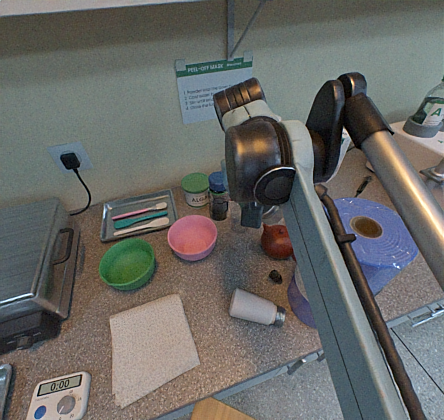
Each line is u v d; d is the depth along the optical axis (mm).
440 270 91
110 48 496
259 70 625
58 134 579
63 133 581
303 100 731
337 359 115
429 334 1207
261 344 438
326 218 133
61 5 287
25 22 431
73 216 704
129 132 630
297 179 138
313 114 160
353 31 631
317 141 152
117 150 654
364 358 93
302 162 142
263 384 1089
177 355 412
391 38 680
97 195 735
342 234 129
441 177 550
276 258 553
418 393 1042
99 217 696
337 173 797
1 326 410
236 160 140
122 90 556
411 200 103
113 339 435
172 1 316
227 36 542
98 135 611
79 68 502
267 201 155
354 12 599
